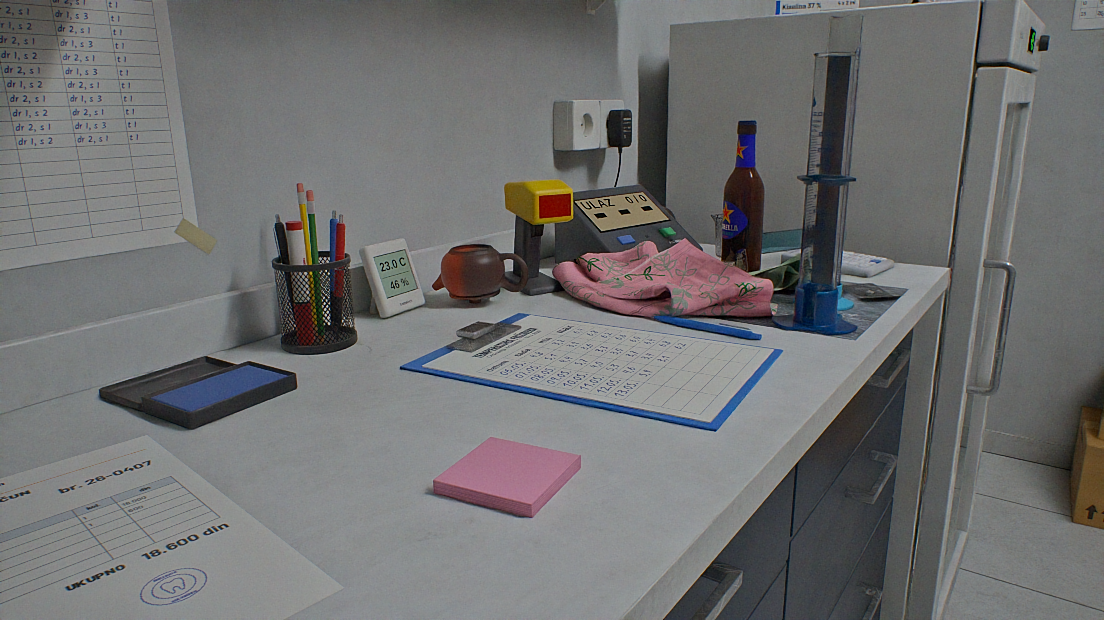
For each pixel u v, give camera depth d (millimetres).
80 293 710
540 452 545
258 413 649
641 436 593
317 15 877
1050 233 2298
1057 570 1896
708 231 1465
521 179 1232
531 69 1213
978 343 1689
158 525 475
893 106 1227
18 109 649
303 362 779
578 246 1173
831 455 869
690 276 1017
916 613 1393
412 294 966
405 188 1027
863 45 1232
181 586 414
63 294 699
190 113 772
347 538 458
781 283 1023
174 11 744
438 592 406
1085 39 2146
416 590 408
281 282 789
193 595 406
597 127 1318
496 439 568
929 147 1209
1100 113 2163
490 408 652
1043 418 2420
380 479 530
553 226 1294
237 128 816
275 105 849
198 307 789
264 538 459
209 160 795
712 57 1384
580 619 383
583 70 1333
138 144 733
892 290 1032
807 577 862
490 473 515
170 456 570
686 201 1478
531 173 1252
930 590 1368
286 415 644
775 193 1372
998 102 1141
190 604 399
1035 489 2290
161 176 756
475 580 416
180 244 782
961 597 1799
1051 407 2400
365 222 979
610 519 475
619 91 1440
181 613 392
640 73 1495
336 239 802
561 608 391
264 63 831
